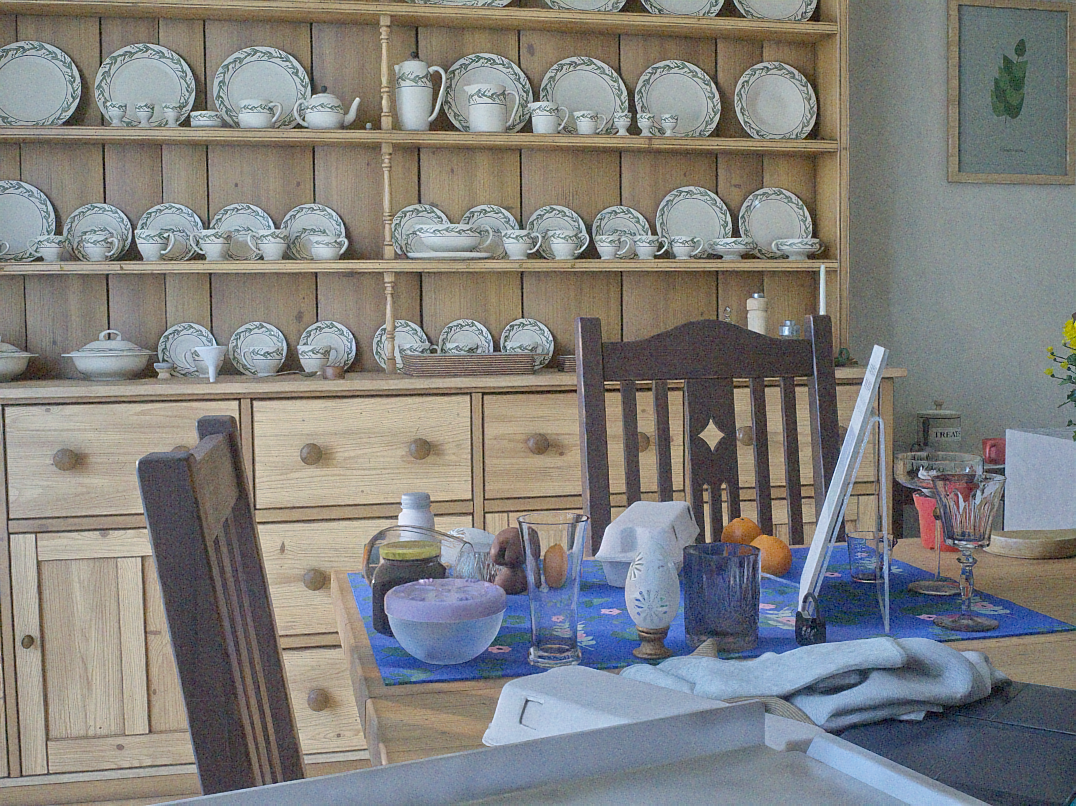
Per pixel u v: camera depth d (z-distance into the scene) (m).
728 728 0.526
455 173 3.317
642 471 3.033
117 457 2.762
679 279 3.473
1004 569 1.606
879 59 3.605
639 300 3.452
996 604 1.396
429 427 2.911
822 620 1.206
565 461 2.989
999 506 3.789
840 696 0.975
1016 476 2.550
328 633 2.897
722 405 1.899
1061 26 3.717
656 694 0.832
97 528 2.761
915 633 1.277
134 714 2.806
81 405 2.738
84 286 3.130
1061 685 1.095
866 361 3.658
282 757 1.285
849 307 3.635
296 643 2.874
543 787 0.487
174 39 3.138
